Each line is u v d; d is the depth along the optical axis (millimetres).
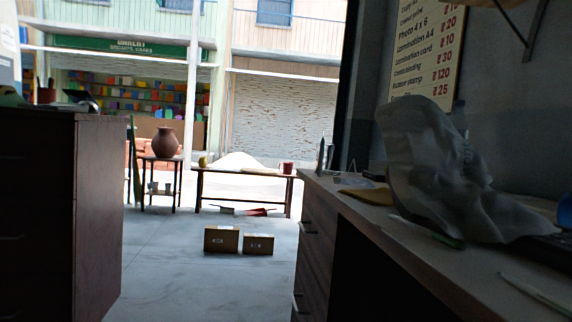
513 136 1028
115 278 1621
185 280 1931
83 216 1228
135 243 2439
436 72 1459
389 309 771
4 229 1138
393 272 760
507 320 234
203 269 2097
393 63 1900
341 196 666
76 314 1224
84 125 1181
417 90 1612
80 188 1188
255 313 1648
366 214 526
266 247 2423
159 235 2653
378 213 541
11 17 3240
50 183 1132
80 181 1184
